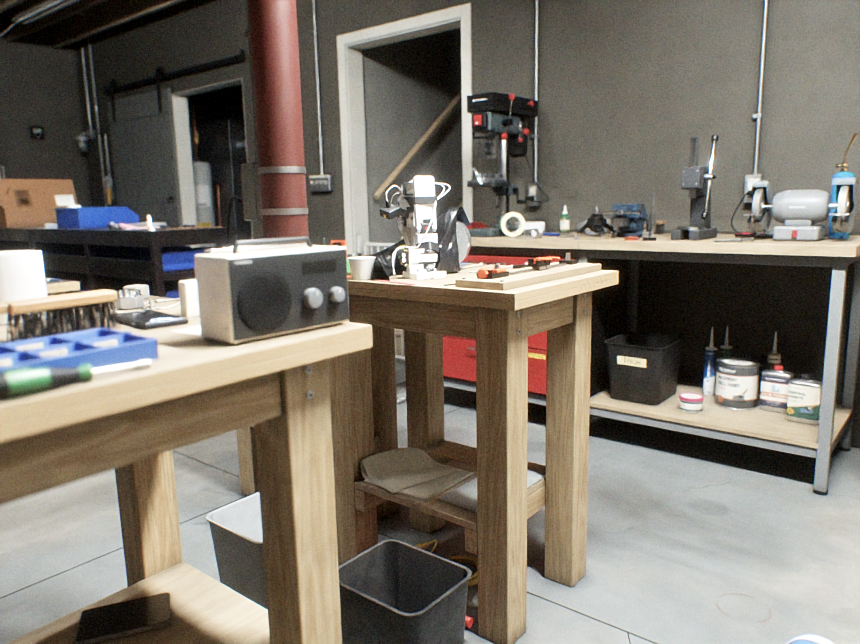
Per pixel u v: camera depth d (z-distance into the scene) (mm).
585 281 1649
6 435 676
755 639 1644
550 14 3448
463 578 1419
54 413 710
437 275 1703
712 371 2996
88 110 6636
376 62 4618
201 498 2511
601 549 2082
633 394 2930
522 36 3566
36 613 1816
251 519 1791
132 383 774
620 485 2543
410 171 4997
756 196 2542
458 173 5452
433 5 3894
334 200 4658
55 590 1924
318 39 4521
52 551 2145
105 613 1291
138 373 793
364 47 4405
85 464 801
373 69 4602
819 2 2712
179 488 2605
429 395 2124
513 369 1521
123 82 6182
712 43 2986
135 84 5979
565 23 3404
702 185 2667
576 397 1785
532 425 3242
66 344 837
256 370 908
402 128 4885
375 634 1334
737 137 2979
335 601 1143
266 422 1060
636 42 3195
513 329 1505
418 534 2202
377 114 4673
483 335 1531
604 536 2162
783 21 2801
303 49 4627
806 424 2614
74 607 1840
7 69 6224
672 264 3246
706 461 2754
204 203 6417
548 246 2928
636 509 2344
